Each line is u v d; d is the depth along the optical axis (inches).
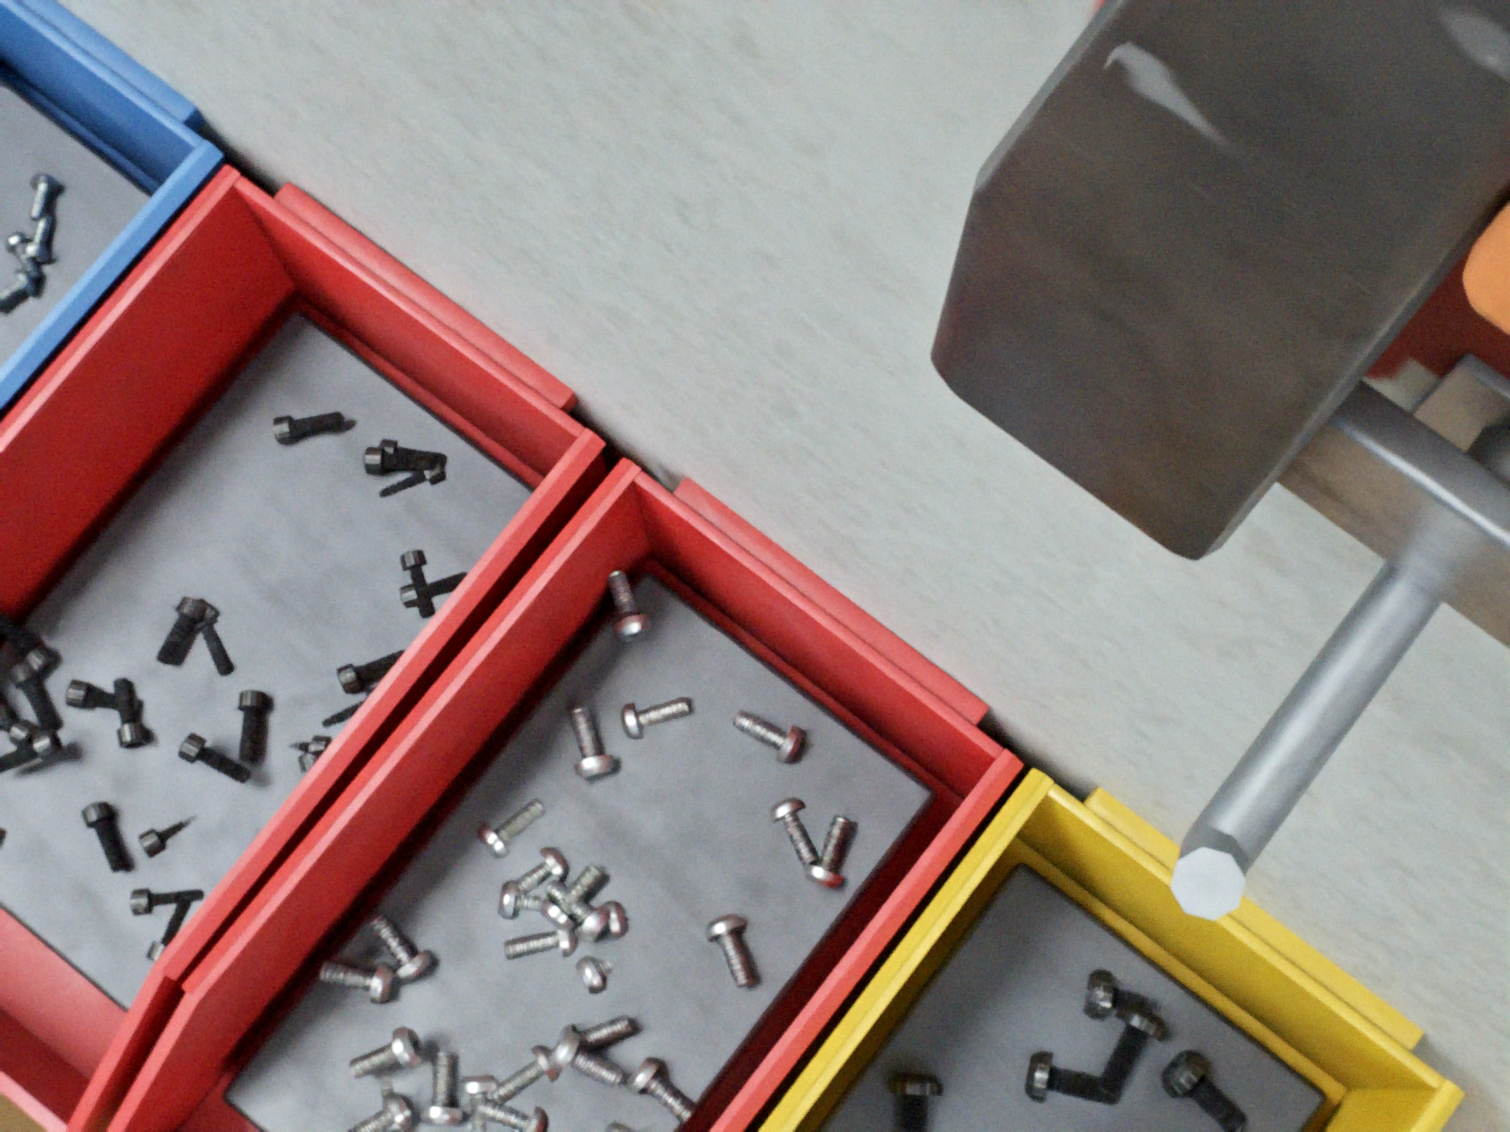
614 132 12.42
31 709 20.71
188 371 21.16
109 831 20.26
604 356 17.29
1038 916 20.12
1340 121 5.18
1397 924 15.55
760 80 10.31
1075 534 12.95
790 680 20.52
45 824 20.46
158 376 20.67
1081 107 5.94
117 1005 20.11
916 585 16.71
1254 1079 19.78
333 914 20.02
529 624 19.12
